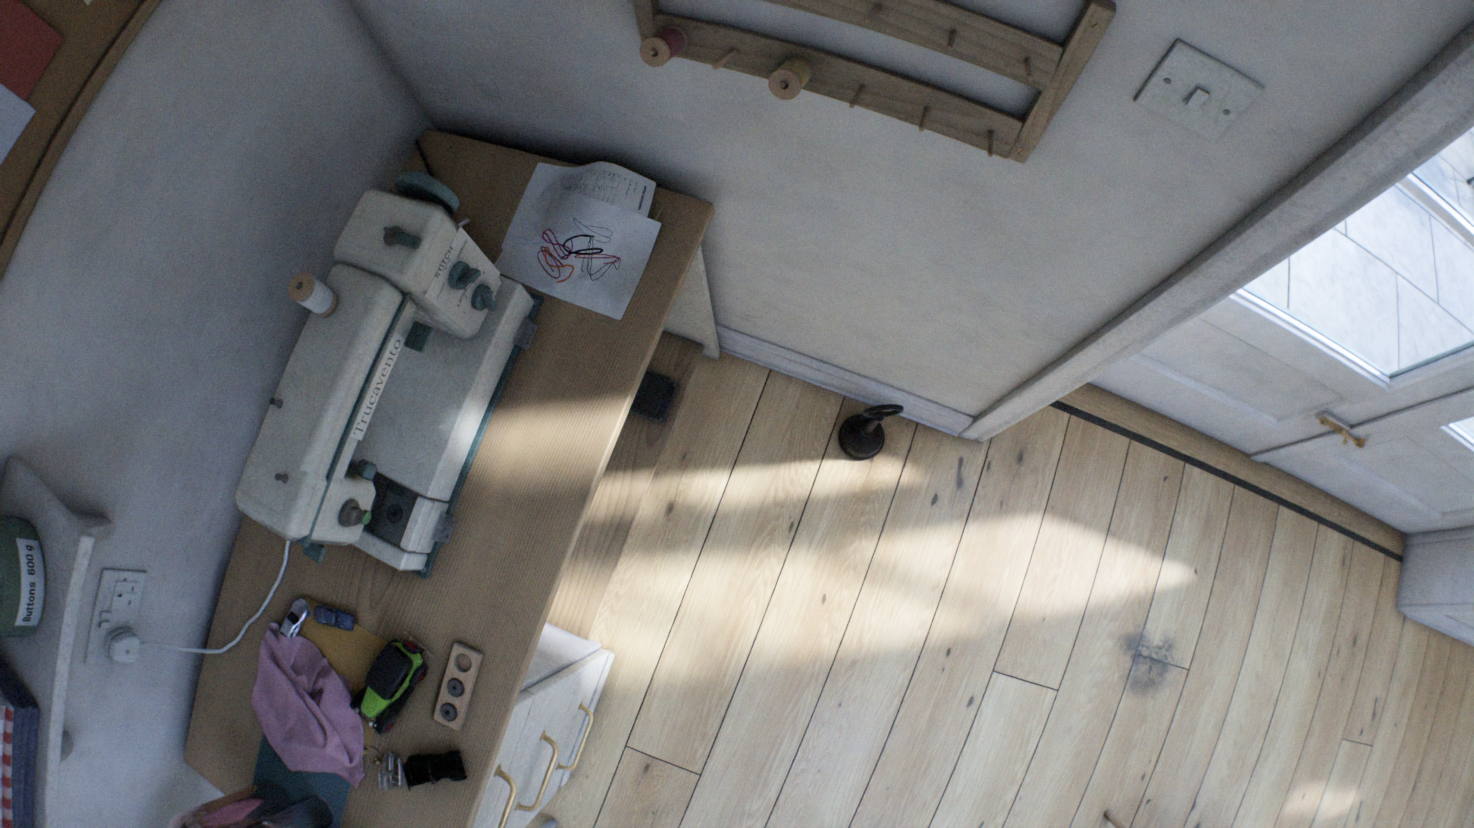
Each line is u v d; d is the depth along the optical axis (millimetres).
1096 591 1525
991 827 1411
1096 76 484
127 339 582
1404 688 1392
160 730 739
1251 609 1491
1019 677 1490
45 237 425
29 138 357
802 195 885
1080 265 770
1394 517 1439
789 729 1485
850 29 556
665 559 1575
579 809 1450
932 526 1574
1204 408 1456
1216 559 1526
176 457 714
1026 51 473
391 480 788
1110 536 1552
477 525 842
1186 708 1447
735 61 618
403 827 755
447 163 958
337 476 633
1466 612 1155
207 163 615
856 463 1610
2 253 367
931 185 750
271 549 839
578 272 908
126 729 662
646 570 1570
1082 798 1414
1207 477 1572
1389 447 1165
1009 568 1546
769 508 1593
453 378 808
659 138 867
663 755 1477
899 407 1300
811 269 1100
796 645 1526
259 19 589
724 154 853
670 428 1538
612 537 1489
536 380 880
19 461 443
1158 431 1598
